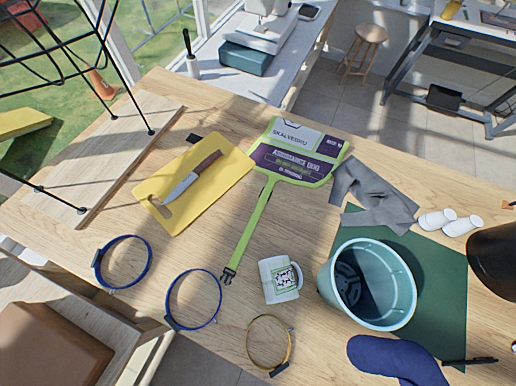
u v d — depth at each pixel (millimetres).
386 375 455
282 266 475
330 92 2235
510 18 1581
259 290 522
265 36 1074
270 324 491
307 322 496
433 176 705
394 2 1946
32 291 515
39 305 484
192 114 781
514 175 1848
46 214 566
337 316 505
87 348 420
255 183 660
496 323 514
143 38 2521
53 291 518
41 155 1712
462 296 534
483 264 538
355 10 2065
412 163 726
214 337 474
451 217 540
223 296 512
